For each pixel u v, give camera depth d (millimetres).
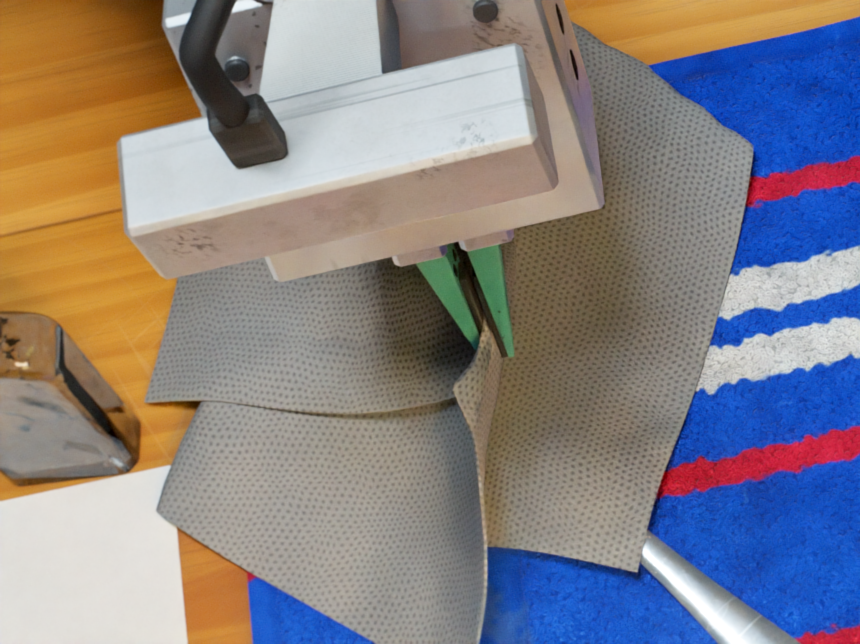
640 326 764
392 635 730
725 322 761
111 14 850
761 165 783
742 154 775
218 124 521
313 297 773
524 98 531
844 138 782
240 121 519
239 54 611
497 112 531
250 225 540
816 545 727
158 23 845
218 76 503
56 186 823
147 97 833
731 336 759
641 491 729
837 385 747
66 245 813
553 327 767
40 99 839
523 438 744
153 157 542
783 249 769
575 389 753
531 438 743
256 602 745
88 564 763
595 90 797
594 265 775
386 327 754
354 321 763
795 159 782
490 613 733
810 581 722
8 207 823
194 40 496
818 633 715
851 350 751
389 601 735
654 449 738
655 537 725
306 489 755
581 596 731
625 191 783
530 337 766
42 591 761
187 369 778
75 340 798
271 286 780
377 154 532
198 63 498
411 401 741
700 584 719
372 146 533
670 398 749
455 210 548
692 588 719
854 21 799
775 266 767
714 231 772
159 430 779
